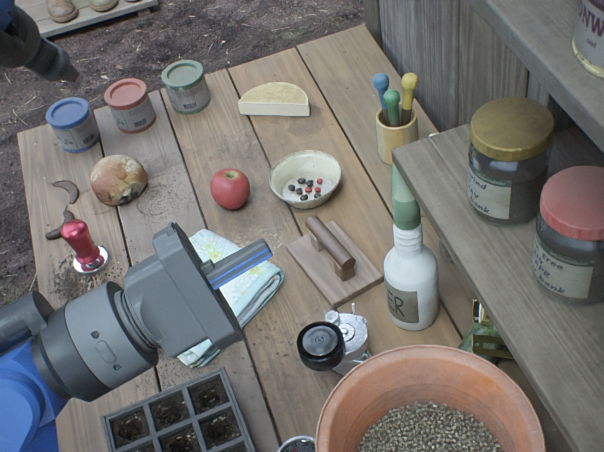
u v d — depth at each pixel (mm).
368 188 1396
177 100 1577
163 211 1433
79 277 1358
